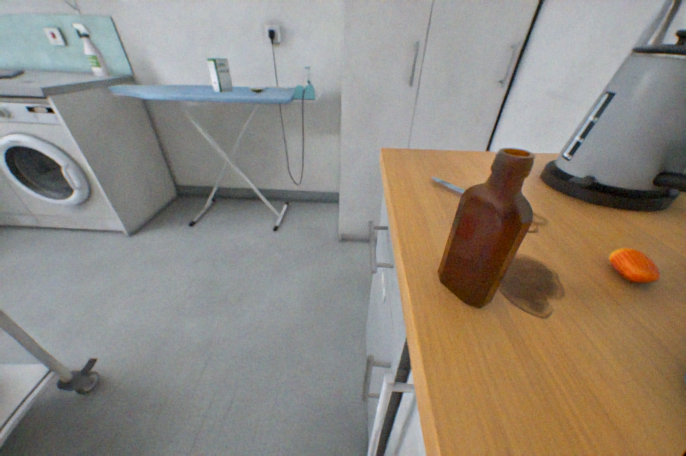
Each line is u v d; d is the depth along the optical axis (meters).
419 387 0.236
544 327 0.266
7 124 1.498
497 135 1.334
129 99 1.806
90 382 1.038
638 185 0.437
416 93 1.275
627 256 0.318
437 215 0.433
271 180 2.210
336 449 0.909
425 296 0.296
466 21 1.116
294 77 1.770
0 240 1.805
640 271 0.303
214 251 1.734
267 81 1.795
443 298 0.294
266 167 2.148
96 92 1.586
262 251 1.741
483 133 1.355
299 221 2.030
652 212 0.446
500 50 1.162
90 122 1.557
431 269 0.331
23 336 0.828
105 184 1.659
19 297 1.424
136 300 1.407
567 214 0.439
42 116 1.453
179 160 2.169
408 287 0.307
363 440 0.929
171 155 2.150
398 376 0.450
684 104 0.383
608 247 0.371
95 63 1.666
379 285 0.741
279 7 1.574
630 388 0.223
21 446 0.916
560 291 0.305
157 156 2.074
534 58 1.098
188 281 1.519
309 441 0.925
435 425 0.198
